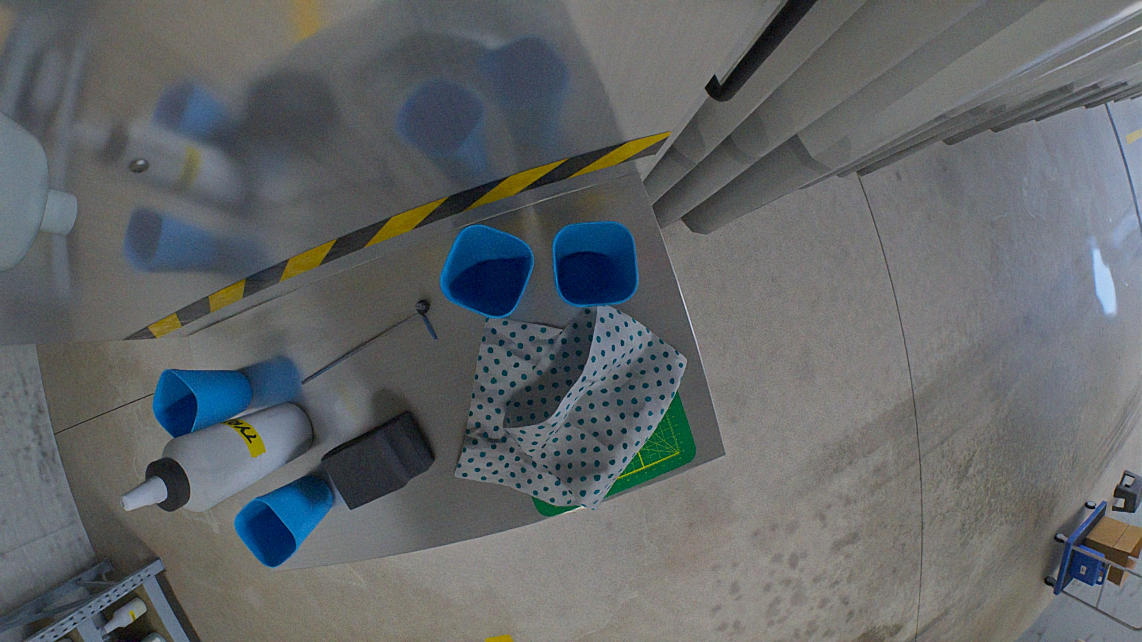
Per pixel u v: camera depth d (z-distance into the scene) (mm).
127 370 1296
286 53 106
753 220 1326
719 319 1313
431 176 254
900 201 1334
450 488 386
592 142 284
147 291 227
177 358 1300
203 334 390
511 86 179
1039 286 1326
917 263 1325
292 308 392
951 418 1300
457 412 389
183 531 1271
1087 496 1273
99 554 1255
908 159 1342
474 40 137
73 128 78
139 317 265
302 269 339
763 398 1304
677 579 1278
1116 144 1383
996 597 1255
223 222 194
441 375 390
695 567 1280
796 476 1293
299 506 319
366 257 384
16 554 813
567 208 396
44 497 1093
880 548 1278
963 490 1286
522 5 125
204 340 390
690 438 386
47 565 951
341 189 222
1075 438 1292
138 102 88
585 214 396
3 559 737
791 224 1327
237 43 91
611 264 360
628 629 1269
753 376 1307
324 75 125
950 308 1319
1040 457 1289
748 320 1314
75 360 1295
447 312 392
